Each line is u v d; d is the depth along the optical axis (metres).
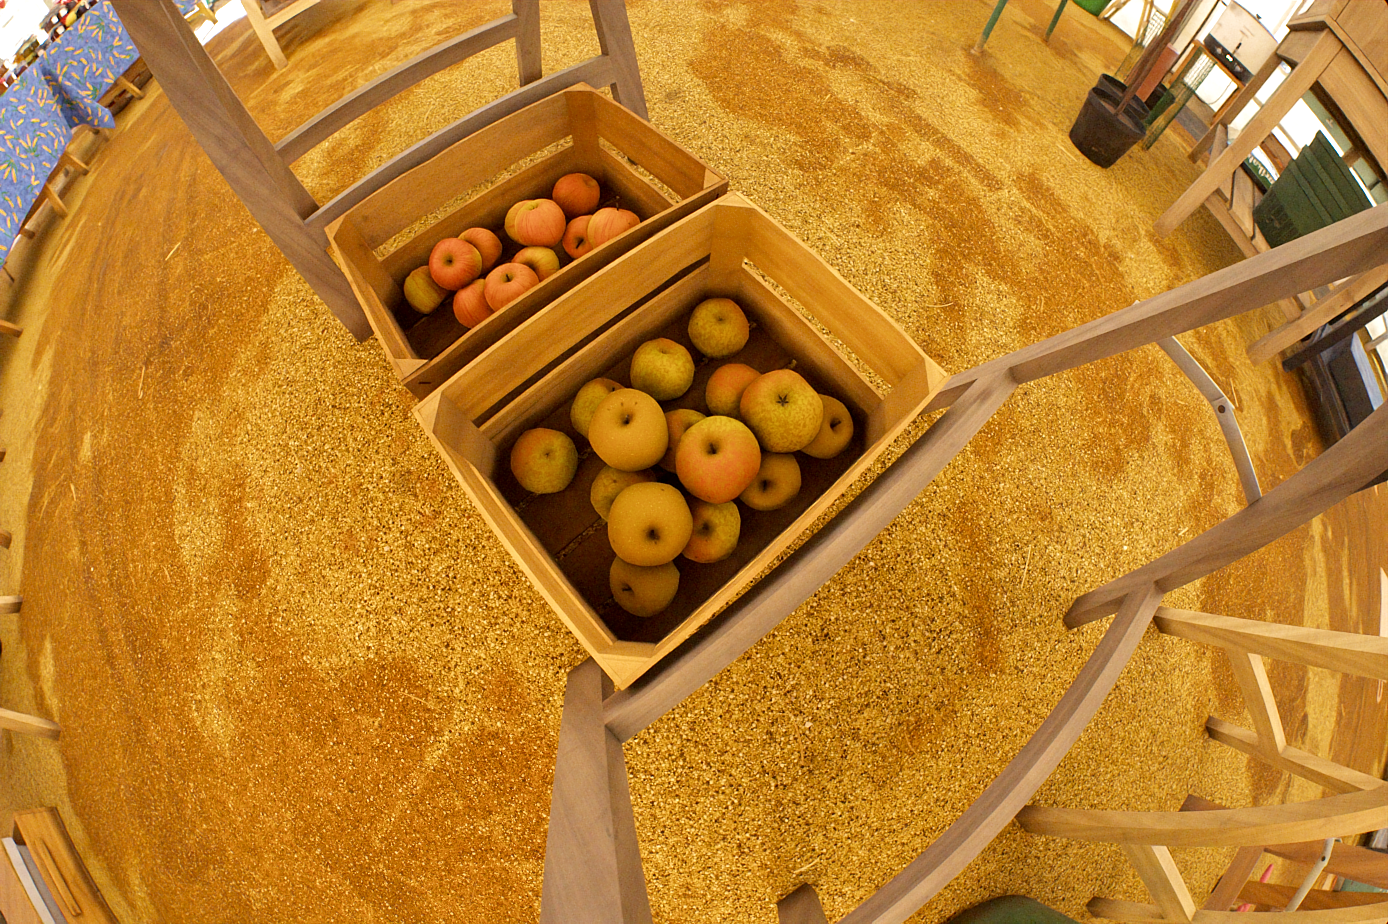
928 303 0.672
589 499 0.571
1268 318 0.766
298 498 0.566
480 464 0.515
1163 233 0.775
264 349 0.636
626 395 0.487
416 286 0.582
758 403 0.484
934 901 0.423
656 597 0.473
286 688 0.489
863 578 0.554
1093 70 1.106
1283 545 0.560
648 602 0.474
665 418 0.538
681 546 0.462
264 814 0.427
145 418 0.597
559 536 0.558
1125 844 0.297
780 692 0.515
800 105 0.814
